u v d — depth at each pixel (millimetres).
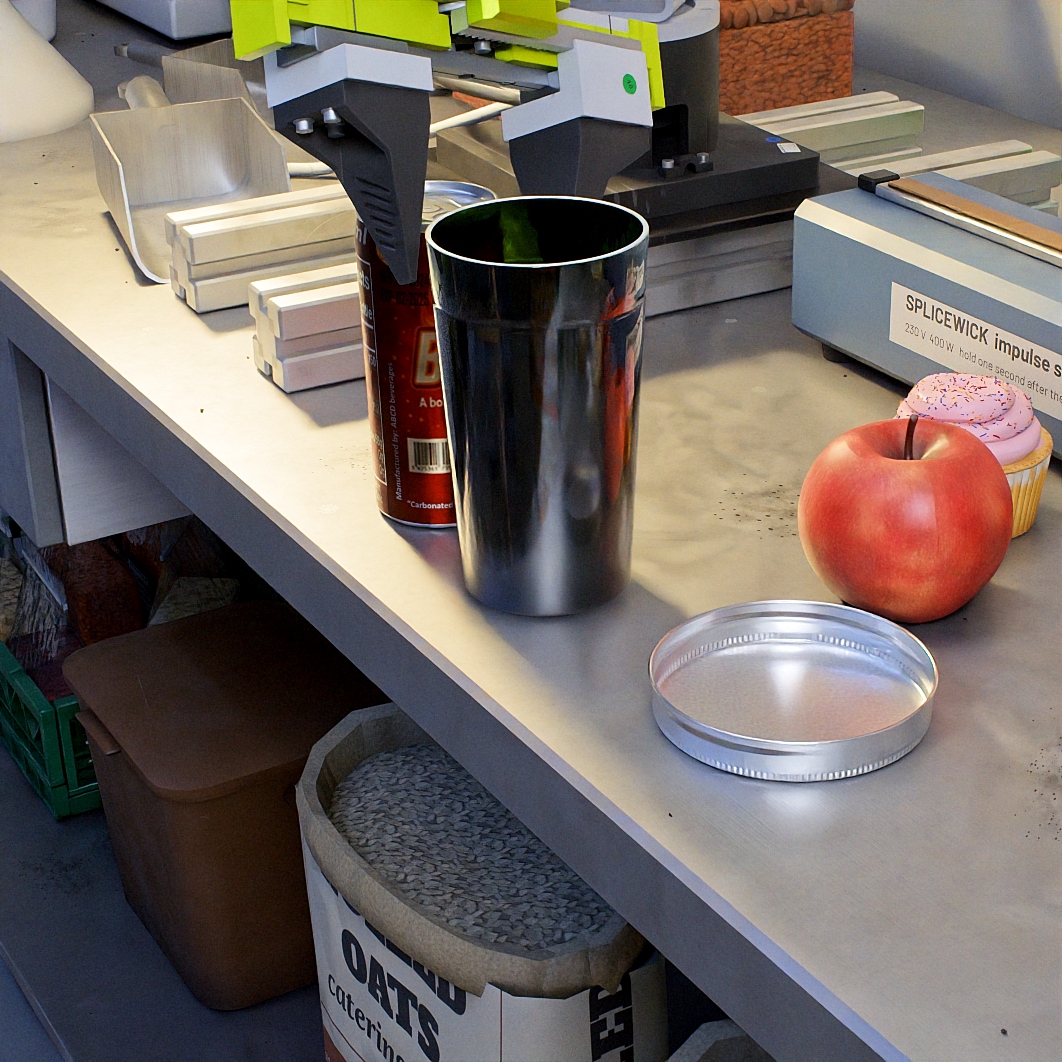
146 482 1358
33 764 1912
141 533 2206
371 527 820
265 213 1044
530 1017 1198
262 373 966
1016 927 584
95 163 1178
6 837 1885
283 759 1567
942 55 1399
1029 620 740
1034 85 1331
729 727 681
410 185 703
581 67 757
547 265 685
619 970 1199
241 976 1642
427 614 756
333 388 948
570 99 760
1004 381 849
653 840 628
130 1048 1624
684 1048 1119
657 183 999
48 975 1707
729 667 716
